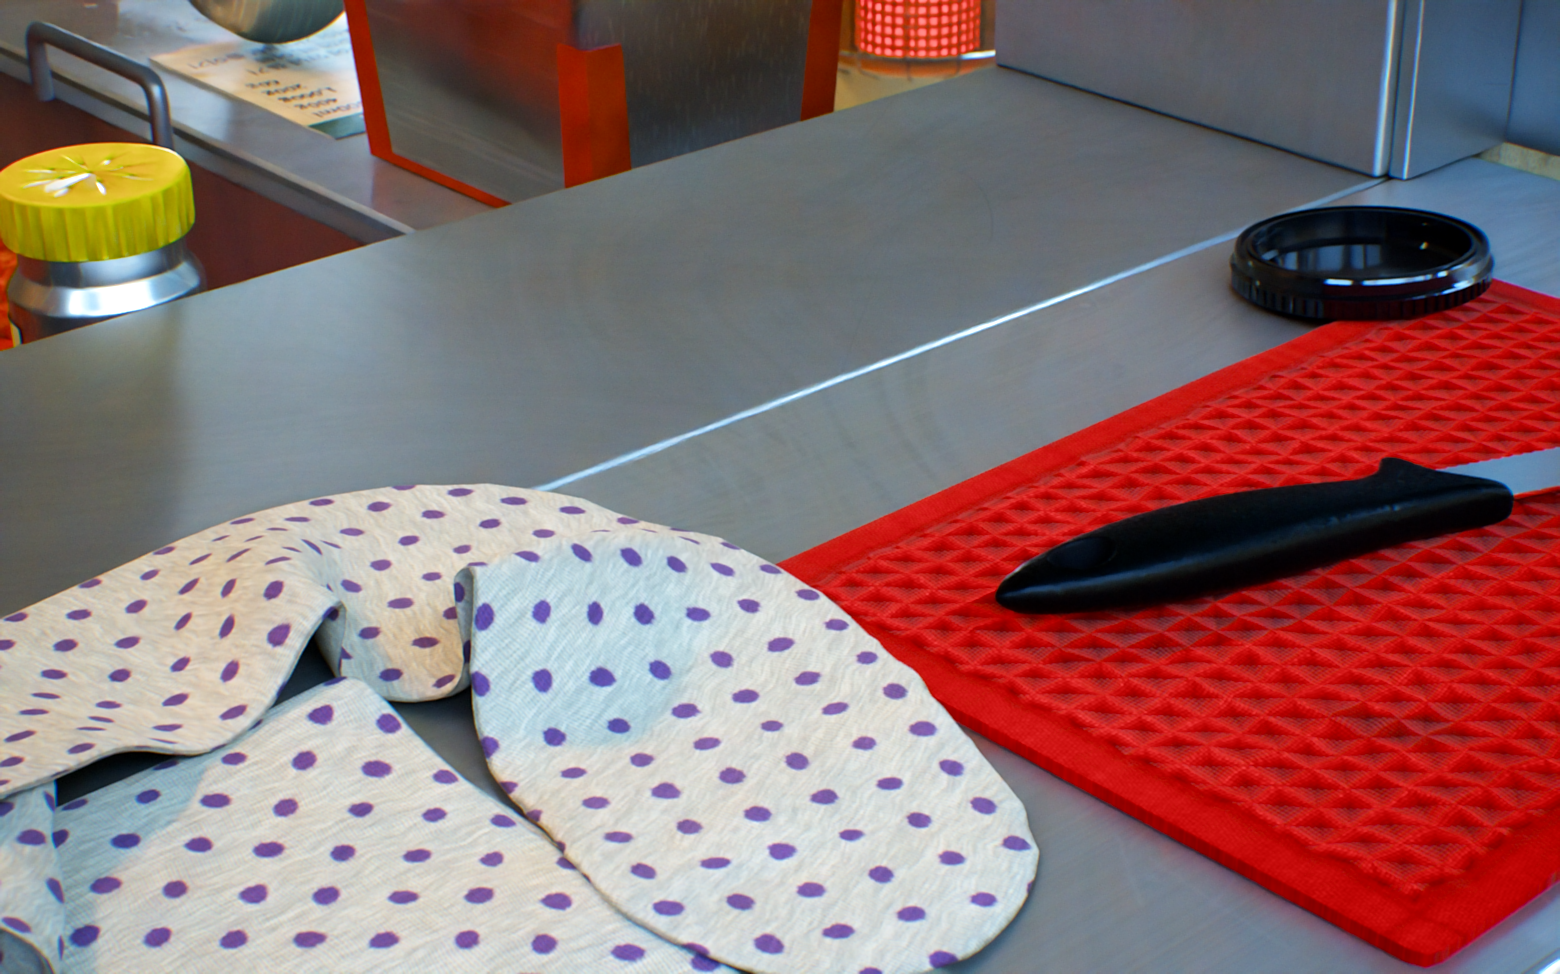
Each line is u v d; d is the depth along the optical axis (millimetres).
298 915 414
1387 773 450
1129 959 408
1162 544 494
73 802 447
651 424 592
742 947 406
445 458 578
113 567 533
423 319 651
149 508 557
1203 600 507
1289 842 431
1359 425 579
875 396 605
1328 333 627
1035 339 634
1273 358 614
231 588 494
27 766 434
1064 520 539
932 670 484
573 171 876
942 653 490
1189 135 772
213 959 404
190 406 605
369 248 697
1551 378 601
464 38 897
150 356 632
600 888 418
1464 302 636
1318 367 609
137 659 494
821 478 566
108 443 588
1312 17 733
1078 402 600
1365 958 408
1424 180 733
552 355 629
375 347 635
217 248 977
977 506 545
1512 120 757
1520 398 591
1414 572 516
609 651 480
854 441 583
